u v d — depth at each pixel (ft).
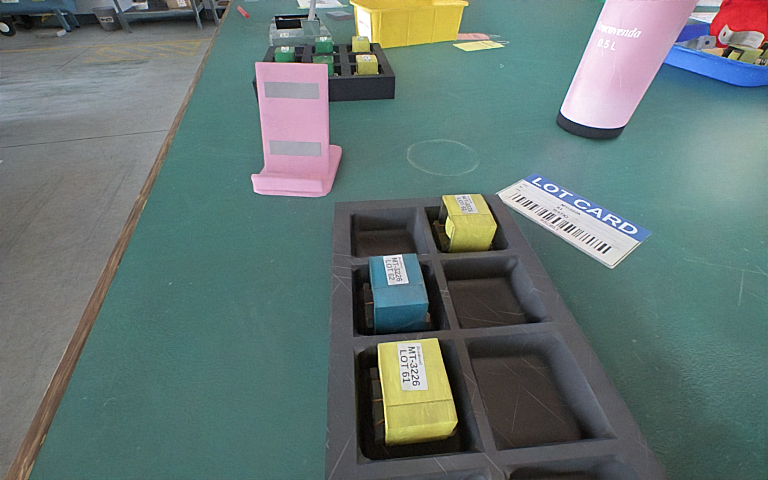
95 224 4.465
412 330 0.527
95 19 14.084
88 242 4.206
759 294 0.629
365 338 0.479
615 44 0.925
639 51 0.906
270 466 0.425
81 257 4.012
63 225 4.449
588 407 0.428
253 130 1.148
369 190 0.881
